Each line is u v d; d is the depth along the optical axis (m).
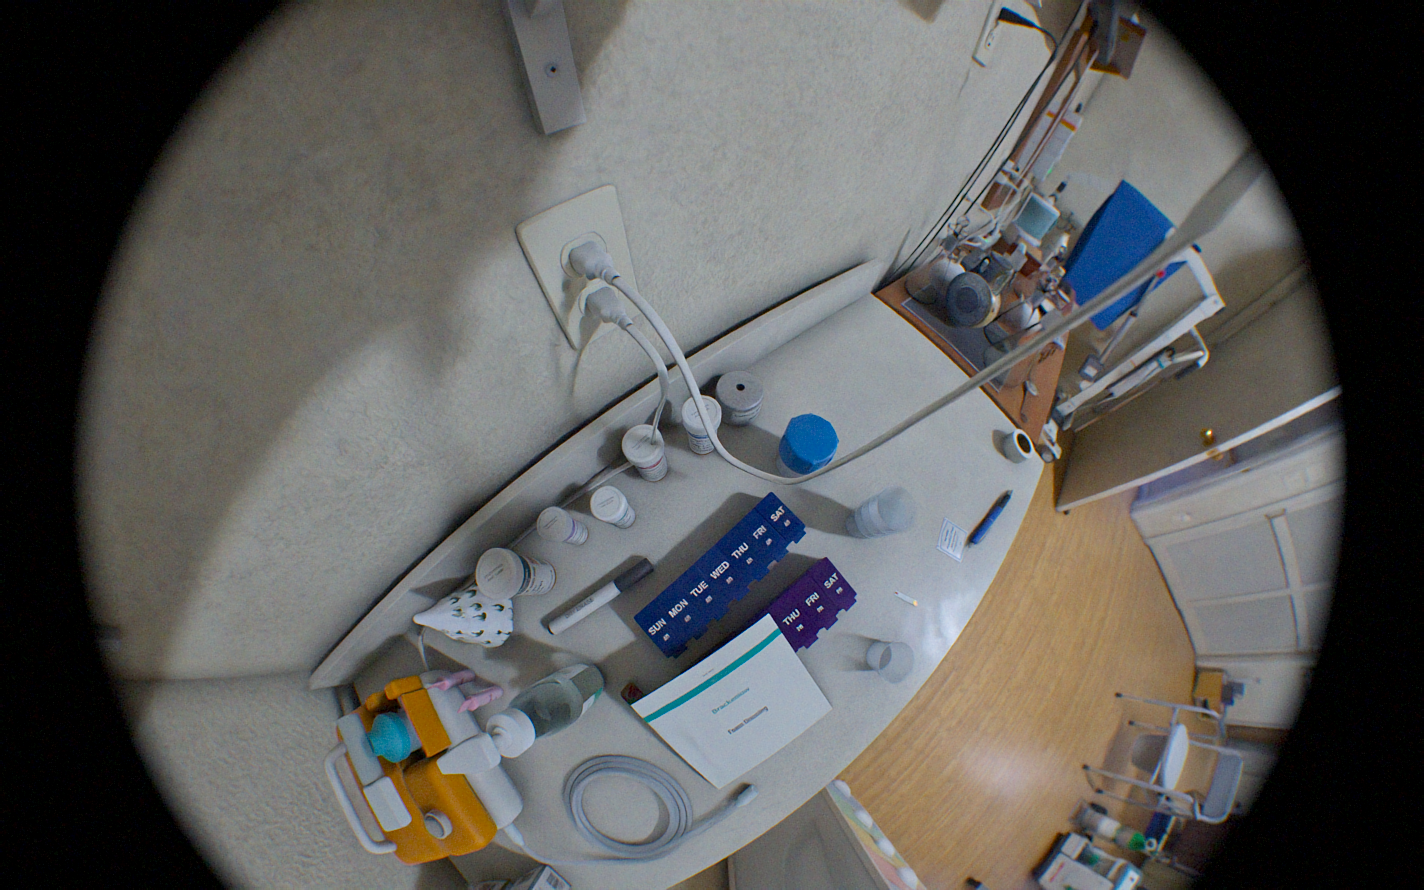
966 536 0.318
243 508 0.079
